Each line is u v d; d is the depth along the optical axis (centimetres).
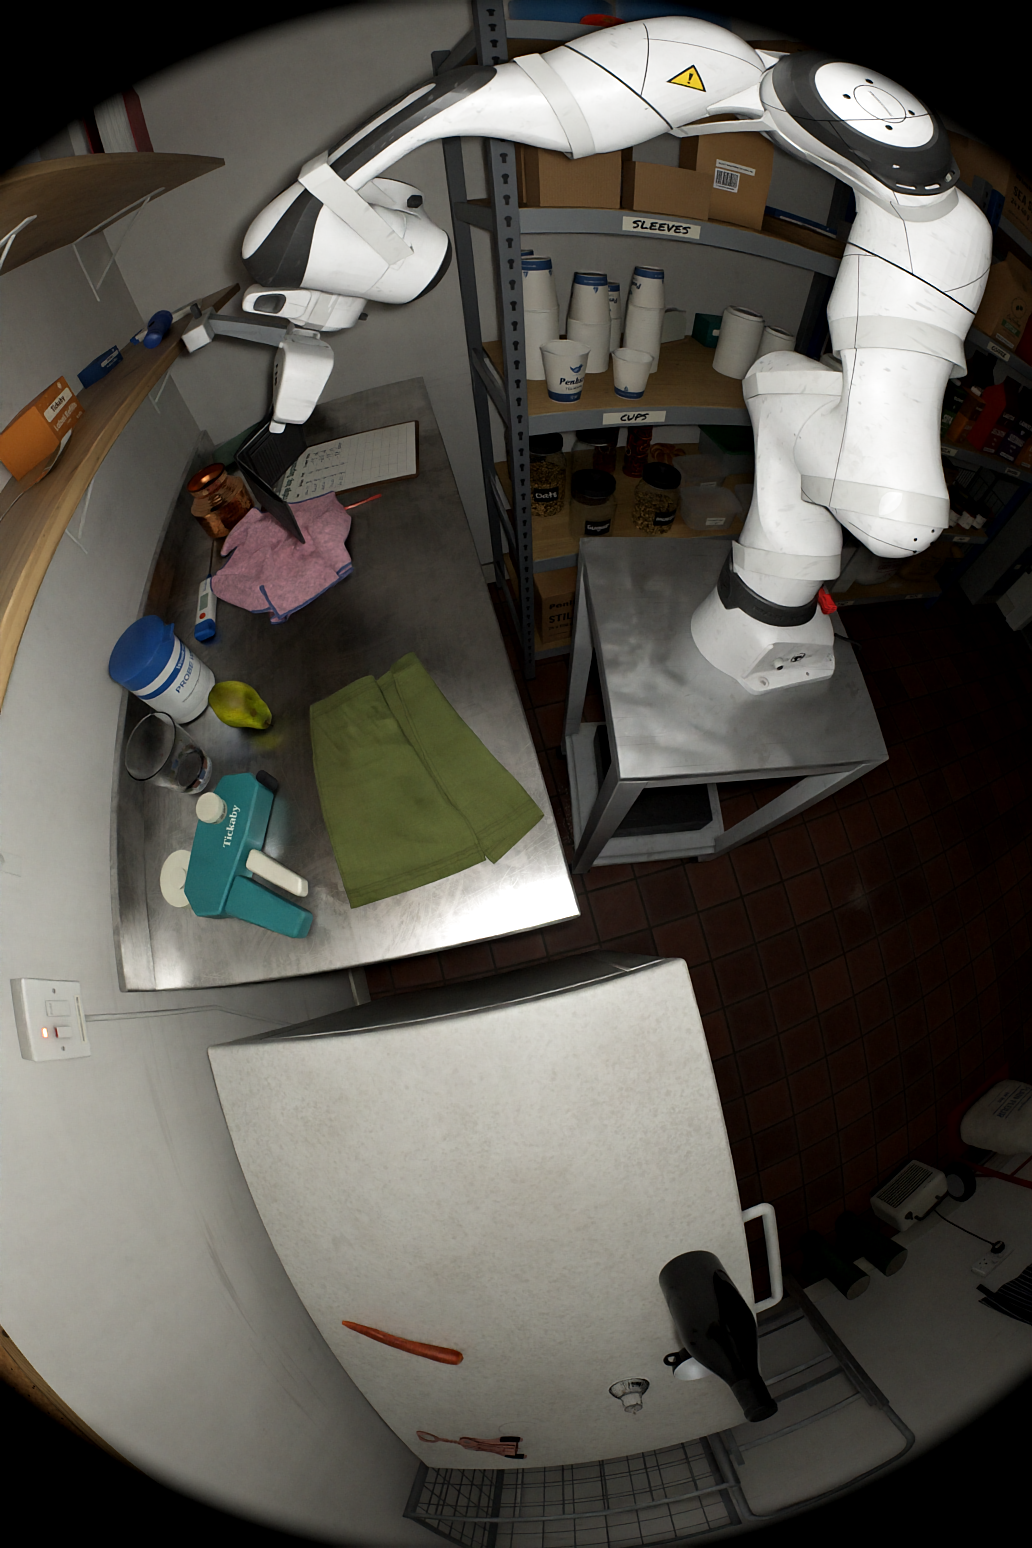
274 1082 47.5
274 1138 44.9
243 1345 23.7
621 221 35.5
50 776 40.8
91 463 25.3
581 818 122.8
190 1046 53.0
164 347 35.4
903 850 135.0
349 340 77.8
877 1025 116.5
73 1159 23.7
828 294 66.5
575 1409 25.6
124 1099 36.1
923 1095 104.4
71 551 45.3
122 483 56.5
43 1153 20.4
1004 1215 51.4
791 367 28.1
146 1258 23.3
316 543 66.4
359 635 64.0
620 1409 24.8
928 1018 114.3
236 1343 23.1
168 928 51.5
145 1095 39.8
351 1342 32.1
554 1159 44.0
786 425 30.7
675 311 74.1
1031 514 109.7
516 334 54.5
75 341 32.3
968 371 62.3
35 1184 16.9
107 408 28.9
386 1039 49.5
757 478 38.3
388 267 22.8
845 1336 47.5
